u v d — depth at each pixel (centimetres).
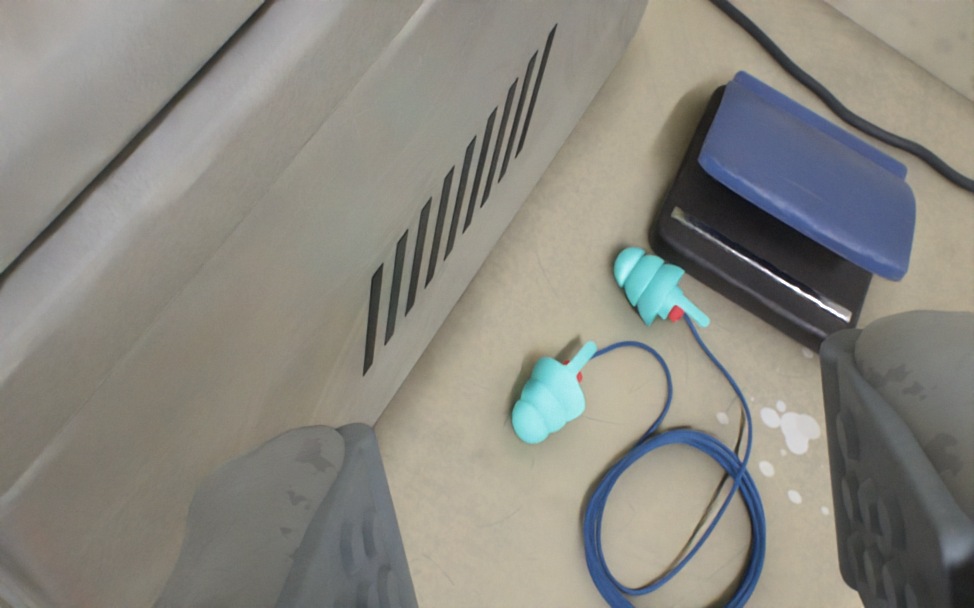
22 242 14.0
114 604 25.3
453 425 46.9
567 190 53.4
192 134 17.2
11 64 12.7
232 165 18.4
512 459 46.8
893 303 54.2
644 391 49.5
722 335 51.5
